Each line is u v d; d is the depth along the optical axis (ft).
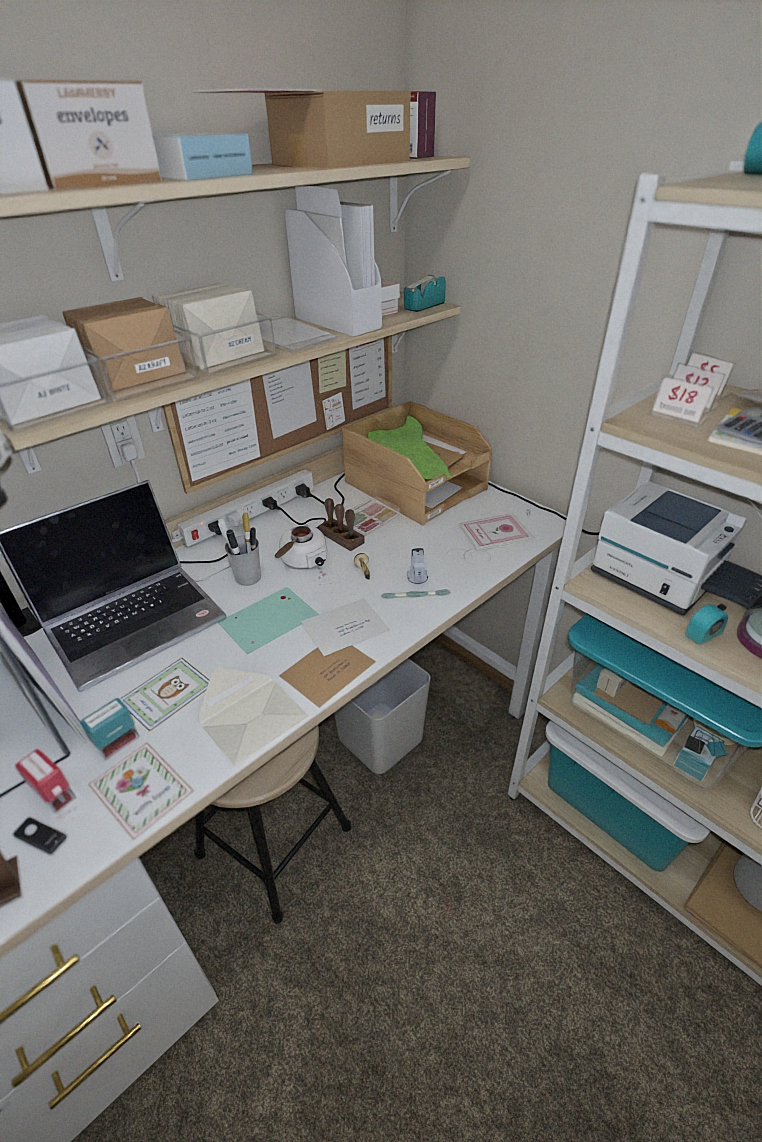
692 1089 3.923
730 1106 3.854
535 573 5.126
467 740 6.107
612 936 4.651
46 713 2.914
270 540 4.680
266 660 3.660
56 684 3.529
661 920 4.737
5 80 2.442
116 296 3.607
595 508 4.750
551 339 4.378
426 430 5.479
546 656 4.330
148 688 3.488
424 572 4.121
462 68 3.978
